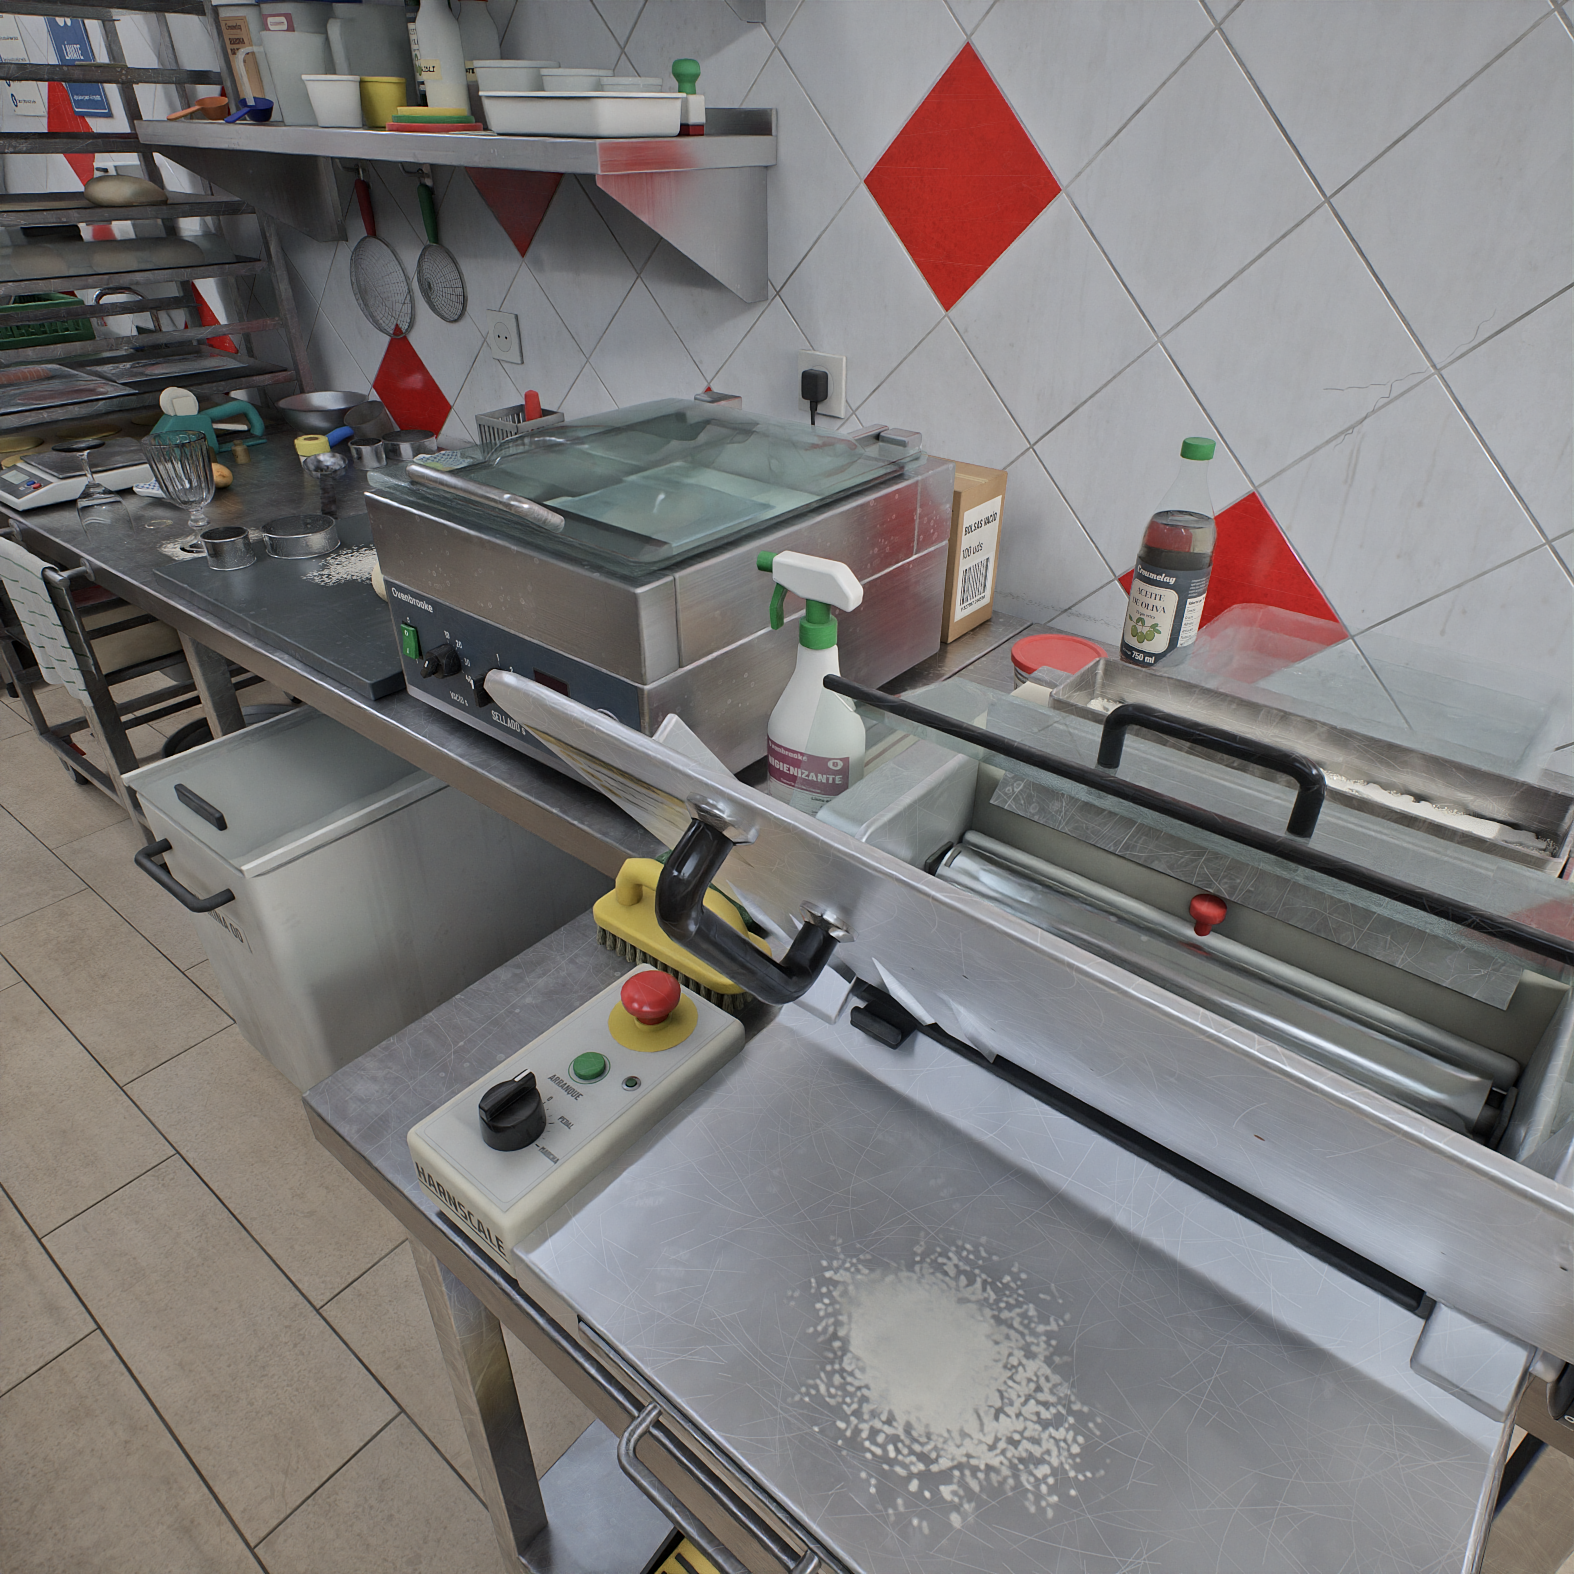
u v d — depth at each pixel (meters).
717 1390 0.529
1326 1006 0.611
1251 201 1.108
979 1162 0.642
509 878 1.705
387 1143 0.715
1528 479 1.056
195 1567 1.254
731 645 1.003
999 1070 0.666
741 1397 0.526
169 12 1.942
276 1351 1.463
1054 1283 0.577
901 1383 0.532
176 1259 1.579
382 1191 0.712
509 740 1.119
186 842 1.453
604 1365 0.571
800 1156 0.645
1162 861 0.680
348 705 1.256
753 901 0.627
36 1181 1.694
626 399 1.814
